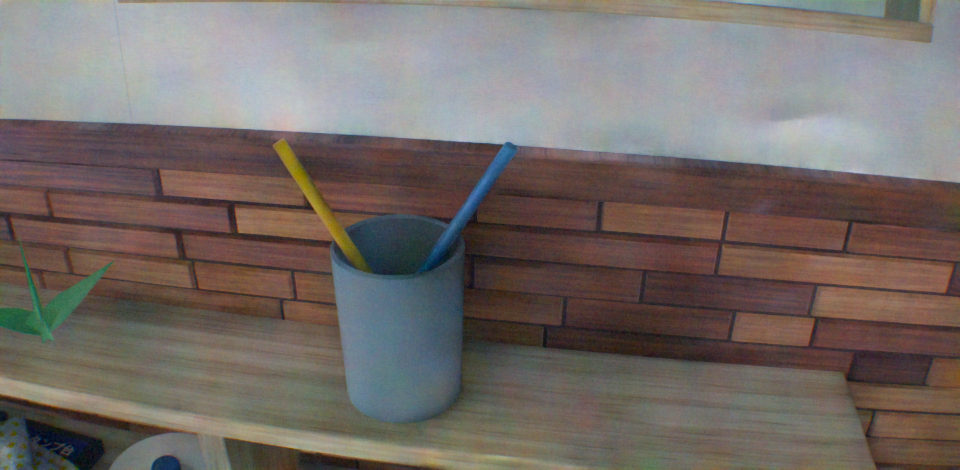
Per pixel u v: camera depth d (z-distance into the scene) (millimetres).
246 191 496
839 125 423
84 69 481
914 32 312
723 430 434
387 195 480
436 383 435
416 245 461
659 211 458
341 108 466
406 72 450
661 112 437
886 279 453
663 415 447
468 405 454
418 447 423
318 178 474
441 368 432
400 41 442
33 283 508
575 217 466
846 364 484
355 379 437
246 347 500
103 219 523
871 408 500
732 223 454
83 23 466
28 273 507
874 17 317
